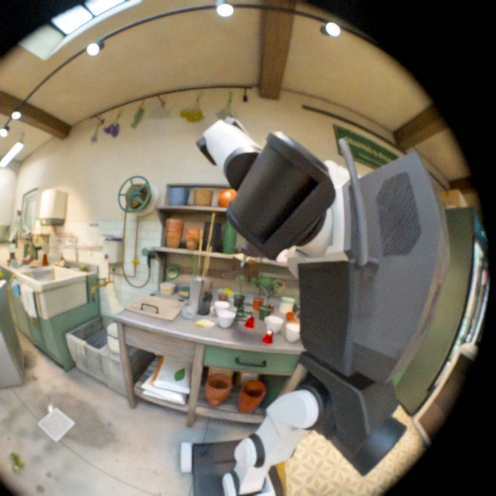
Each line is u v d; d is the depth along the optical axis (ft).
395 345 0.294
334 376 0.637
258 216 0.679
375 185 0.403
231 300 4.219
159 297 3.767
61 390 2.933
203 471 1.516
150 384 3.121
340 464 1.110
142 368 4.235
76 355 3.723
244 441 1.222
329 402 0.627
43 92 2.010
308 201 0.492
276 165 0.497
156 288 4.715
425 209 0.188
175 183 3.942
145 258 4.659
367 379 0.495
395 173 0.283
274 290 3.008
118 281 4.988
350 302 0.530
